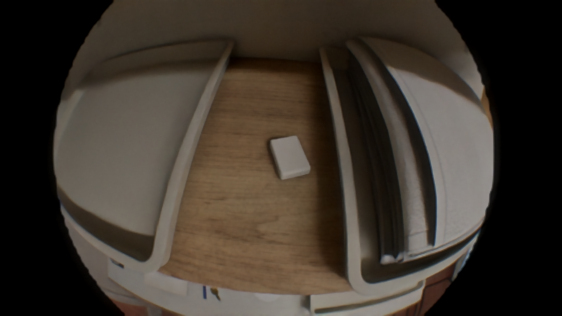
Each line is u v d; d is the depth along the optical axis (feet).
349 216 0.582
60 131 0.837
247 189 0.784
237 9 1.046
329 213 0.740
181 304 1.625
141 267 0.448
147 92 1.087
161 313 3.396
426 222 0.423
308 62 1.316
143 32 1.102
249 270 0.612
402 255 0.496
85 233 0.451
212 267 0.608
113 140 0.871
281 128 0.963
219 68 0.984
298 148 0.848
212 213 0.721
